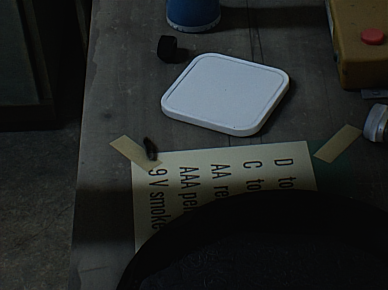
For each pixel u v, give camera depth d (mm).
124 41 1301
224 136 1160
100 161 1141
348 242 1033
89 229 1067
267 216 1064
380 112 1118
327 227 1048
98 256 1039
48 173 2336
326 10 1311
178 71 1250
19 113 2454
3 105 2351
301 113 1182
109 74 1253
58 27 2519
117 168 1132
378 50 1185
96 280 1016
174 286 1003
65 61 2635
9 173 2343
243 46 1280
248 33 1299
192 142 1156
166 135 1167
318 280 999
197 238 1047
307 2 1341
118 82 1241
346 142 1141
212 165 1127
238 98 1190
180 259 1028
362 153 1128
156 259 1030
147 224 1067
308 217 1060
